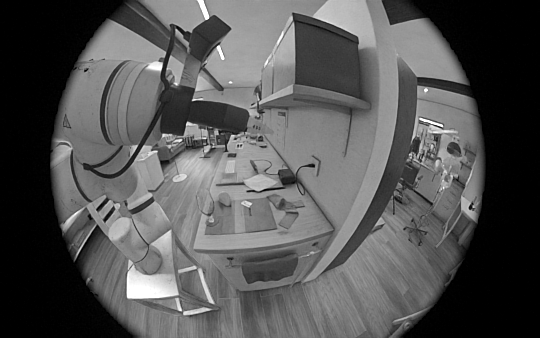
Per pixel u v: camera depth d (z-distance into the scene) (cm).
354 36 20.3
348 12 18.6
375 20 12.9
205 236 47.0
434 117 107.6
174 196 198.7
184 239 122.8
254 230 52.4
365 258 94.6
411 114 34.8
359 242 76.1
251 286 72.0
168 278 32.9
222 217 58.5
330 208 56.0
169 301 47.7
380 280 62.2
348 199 43.8
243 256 46.5
